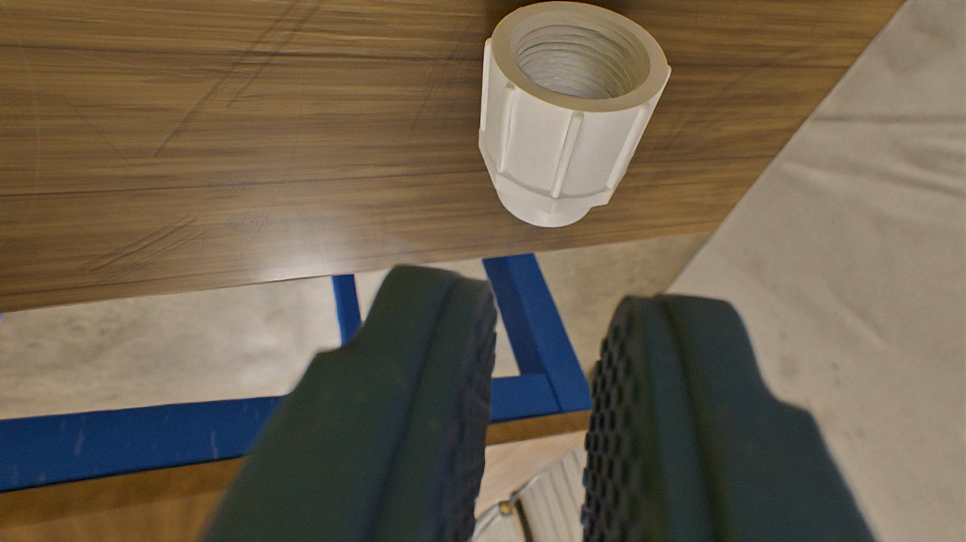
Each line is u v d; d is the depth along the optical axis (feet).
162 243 0.531
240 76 0.413
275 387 7.254
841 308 5.688
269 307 5.701
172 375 6.239
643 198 0.721
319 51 0.415
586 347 9.508
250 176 0.495
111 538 0.905
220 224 0.533
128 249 0.524
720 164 0.709
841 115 5.446
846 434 5.810
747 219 6.762
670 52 0.523
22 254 0.493
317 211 0.558
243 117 0.443
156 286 0.580
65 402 6.044
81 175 0.443
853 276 5.520
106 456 0.836
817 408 6.112
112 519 0.833
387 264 0.672
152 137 0.434
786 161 6.118
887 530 5.522
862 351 5.526
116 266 0.538
